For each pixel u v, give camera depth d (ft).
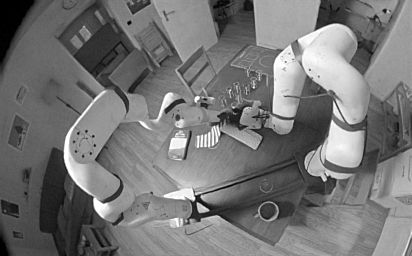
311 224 3.980
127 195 1.029
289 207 2.086
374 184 3.808
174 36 5.212
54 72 1.969
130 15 4.067
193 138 2.670
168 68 7.439
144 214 1.175
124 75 5.410
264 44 6.688
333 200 4.133
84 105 4.512
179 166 2.508
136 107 1.082
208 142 2.594
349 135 0.865
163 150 2.662
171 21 4.497
